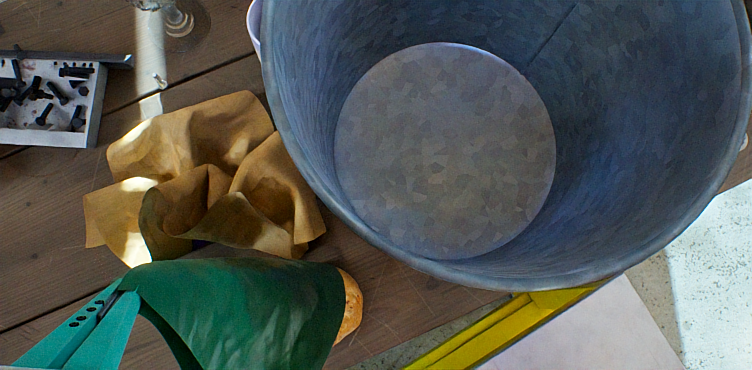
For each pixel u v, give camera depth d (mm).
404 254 368
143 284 283
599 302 831
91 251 681
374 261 689
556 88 670
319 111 585
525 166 699
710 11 427
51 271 675
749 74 395
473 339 1167
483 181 695
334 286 488
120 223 637
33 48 718
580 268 384
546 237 579
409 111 705
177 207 605
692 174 412
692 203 382
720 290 1418
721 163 386
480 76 715
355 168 692
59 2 728
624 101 552
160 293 292
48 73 675
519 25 643
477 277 368
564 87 654
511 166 699
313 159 448
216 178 651
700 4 435
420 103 707
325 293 468
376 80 710
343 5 539
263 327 379
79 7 728
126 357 663
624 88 550
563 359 817
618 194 510
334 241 691
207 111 660
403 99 708
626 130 545
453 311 683
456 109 708
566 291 973
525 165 699
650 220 414
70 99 700
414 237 682
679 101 468
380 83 710
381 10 606
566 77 643
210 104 662
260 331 375
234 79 719
